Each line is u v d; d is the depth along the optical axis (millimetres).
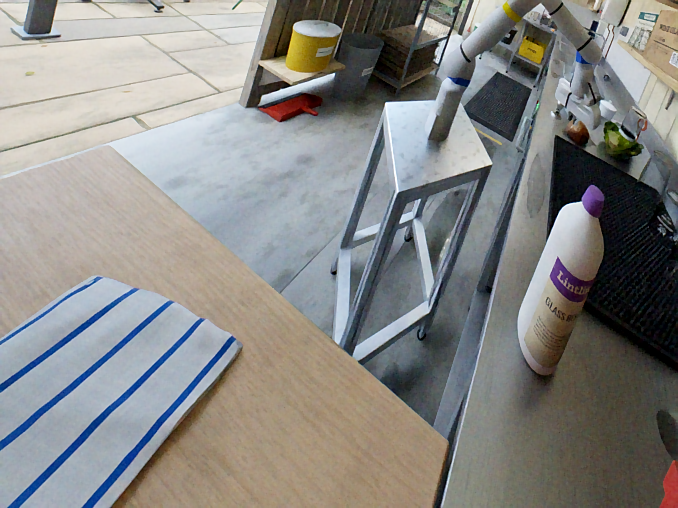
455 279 1069
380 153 908
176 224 320
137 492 185
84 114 1084
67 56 1286
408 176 666
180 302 268
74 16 1527
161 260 289
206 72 1535
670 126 1019
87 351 221
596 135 1031
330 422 240
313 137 1417
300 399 245
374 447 237
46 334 220
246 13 2307
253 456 213
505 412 287
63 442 187
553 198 609
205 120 1264
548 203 597
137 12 1769
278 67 1400
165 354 235
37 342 215
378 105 1875
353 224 926
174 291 273
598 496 261
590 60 762
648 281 504
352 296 899
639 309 446
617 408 326
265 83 1421
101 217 300
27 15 1285
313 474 215
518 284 413
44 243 268
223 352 247
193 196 977
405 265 1044
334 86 1754
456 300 1005
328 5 1679
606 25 3011
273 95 1575
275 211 1037
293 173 1200
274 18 1387
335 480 217
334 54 1887
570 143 868
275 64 1413
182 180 1009
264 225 982
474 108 2355
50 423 191
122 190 329
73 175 324
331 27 1577
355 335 662
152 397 215
